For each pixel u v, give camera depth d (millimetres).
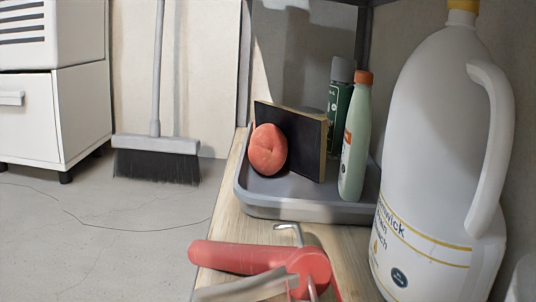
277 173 573
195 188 762
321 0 845
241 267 301
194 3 830
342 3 849
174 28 846
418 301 249
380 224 307
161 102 905
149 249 516
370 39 784
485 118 250
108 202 635
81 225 536
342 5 851
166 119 921
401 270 263
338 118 646
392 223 278
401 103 287
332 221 421
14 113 579
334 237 399
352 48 888
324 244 383
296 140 552
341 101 635
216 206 443
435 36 272
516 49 270
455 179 261
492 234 230
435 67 258
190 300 273
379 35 719
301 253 276
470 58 246
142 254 500
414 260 249
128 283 429
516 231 262
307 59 892
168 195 710
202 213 658
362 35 799
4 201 538
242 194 404
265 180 539
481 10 332
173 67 878
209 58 877
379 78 717
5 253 401
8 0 503
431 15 468
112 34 835
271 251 305
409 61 289
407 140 282
